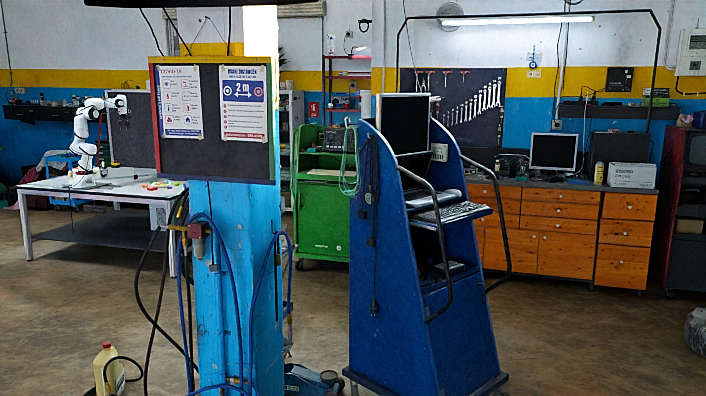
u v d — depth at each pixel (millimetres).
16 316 3994
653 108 4498
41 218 6810
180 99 2202
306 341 3628
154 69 2211
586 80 4772
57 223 6578
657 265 4549
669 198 4338
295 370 2999
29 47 8154
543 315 4070
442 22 4806
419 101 2856
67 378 3169
